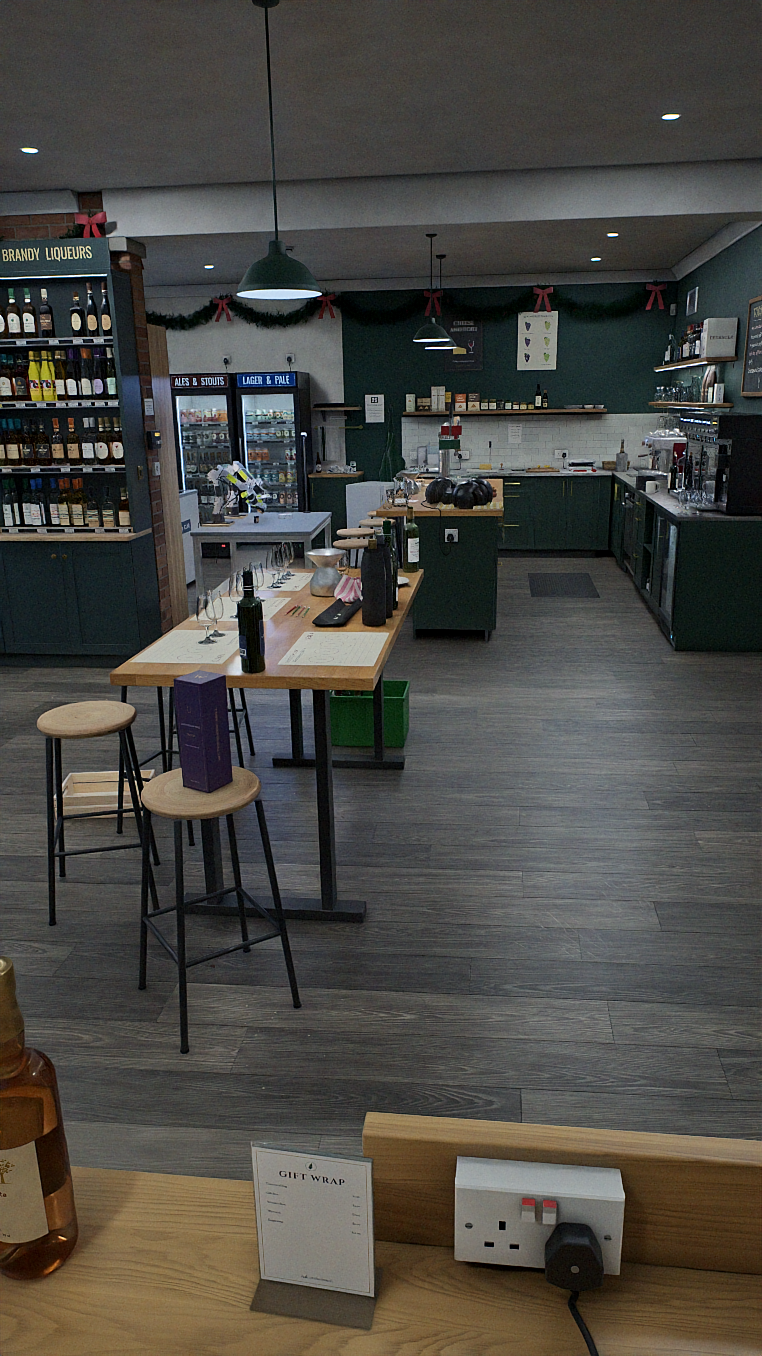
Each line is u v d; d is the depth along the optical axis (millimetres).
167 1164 2148
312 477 10332
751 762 4431
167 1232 897
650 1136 840
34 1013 2691
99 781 4187
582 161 5191
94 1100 2350
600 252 8482
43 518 6154
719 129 4611
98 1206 928
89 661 6227
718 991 2736
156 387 6312
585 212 5375
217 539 7066
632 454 10293
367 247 7977
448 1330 798
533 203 5394
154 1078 2423
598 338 9999
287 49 3465
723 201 5276
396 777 4329
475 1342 787
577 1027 2590
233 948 2552
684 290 9403
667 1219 836
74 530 6041
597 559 10027
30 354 5770
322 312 10072
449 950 2963
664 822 3825
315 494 10383
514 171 5357
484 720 5074
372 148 4847
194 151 4844
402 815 3932
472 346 10161
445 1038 2555
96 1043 2560
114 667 6218
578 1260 789
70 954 2978
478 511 6399
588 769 4382
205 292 10313
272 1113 2297
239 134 4551
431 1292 832
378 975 2841
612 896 3266
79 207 5754
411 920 3137
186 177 5397
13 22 3178
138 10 3099
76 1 3022
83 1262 867
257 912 3164
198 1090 2378
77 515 6029
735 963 2869
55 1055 2516
